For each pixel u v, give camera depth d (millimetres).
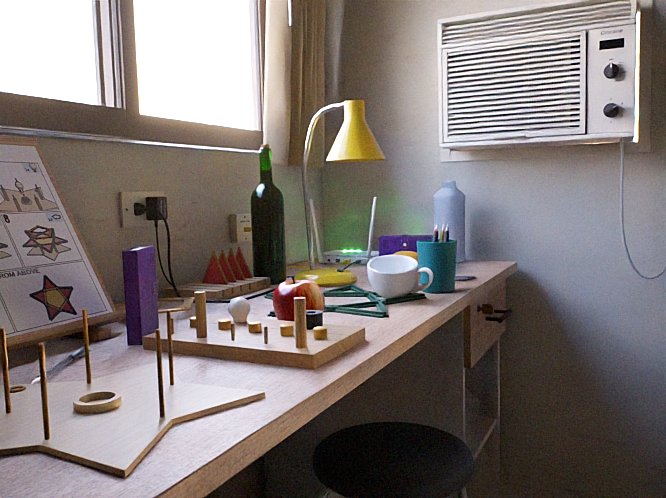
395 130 1822
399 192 1834
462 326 1333
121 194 1178
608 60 1433
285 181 1741
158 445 500
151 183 1261
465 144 1593
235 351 748
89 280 920
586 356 1641
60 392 626
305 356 704
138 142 1202
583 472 1671
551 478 1711
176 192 1329
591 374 1639
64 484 436
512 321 1720
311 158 1737
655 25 1500
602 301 1611
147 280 875
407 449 1139
